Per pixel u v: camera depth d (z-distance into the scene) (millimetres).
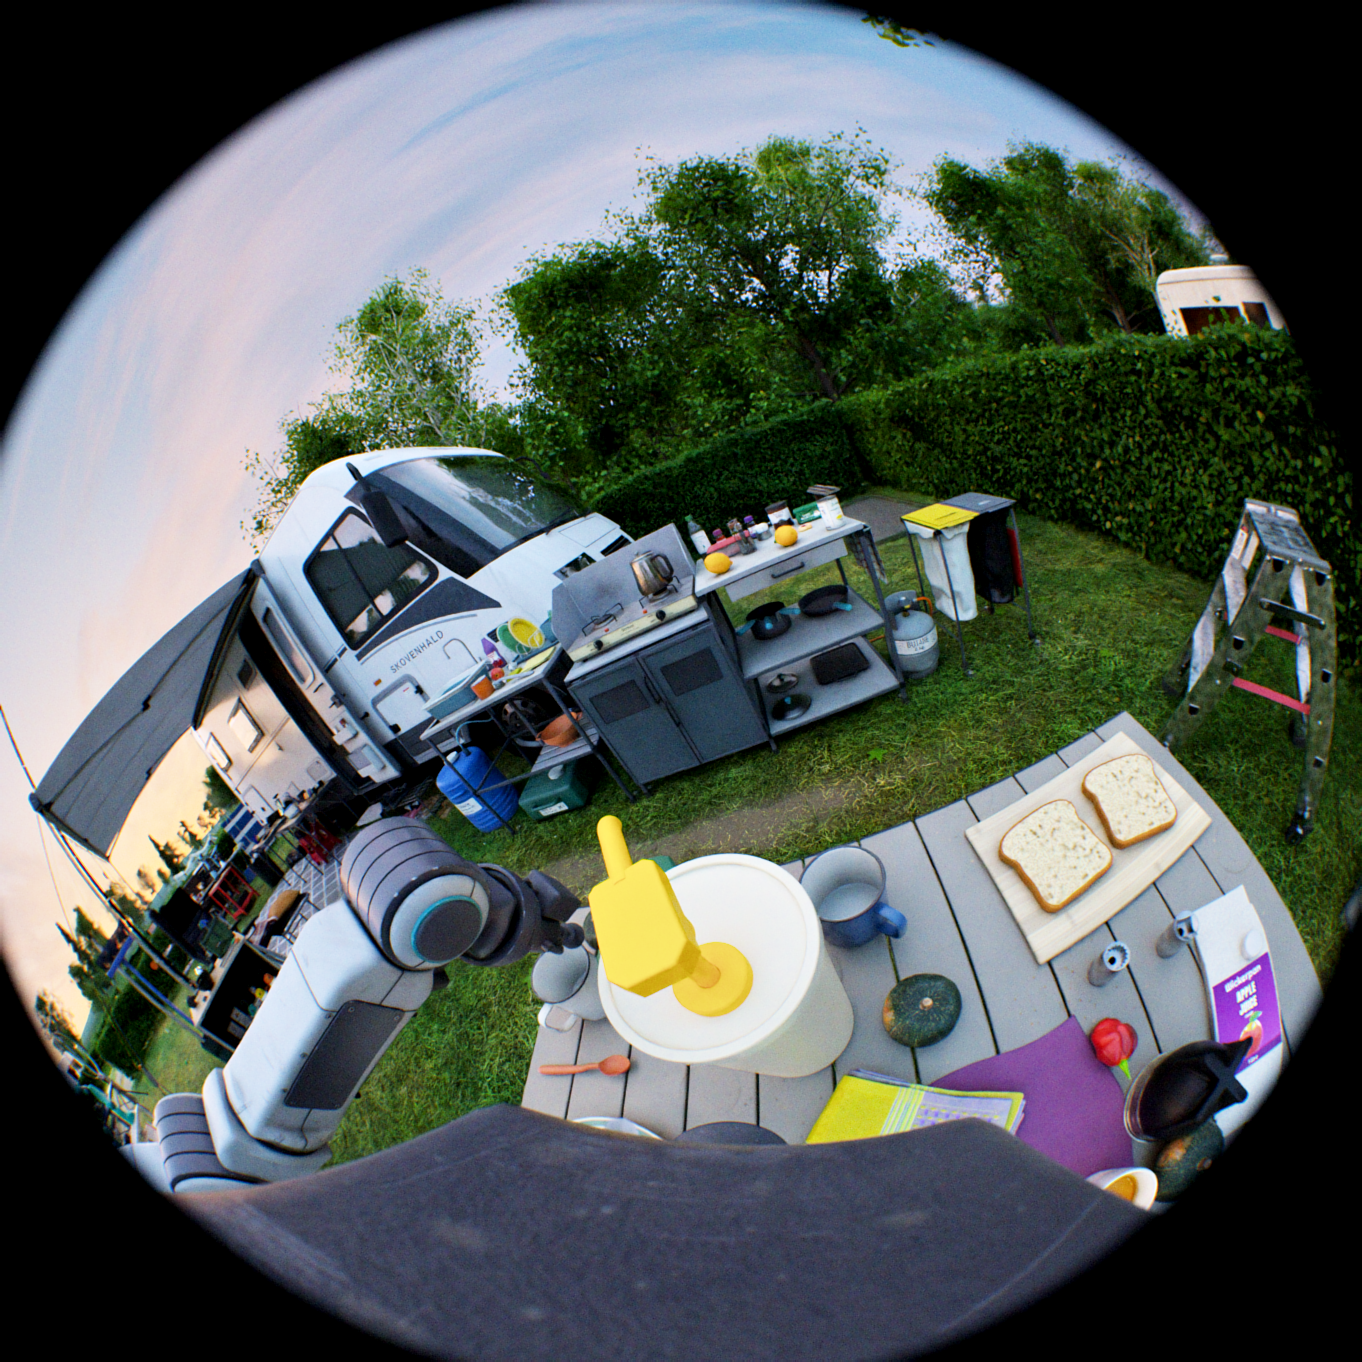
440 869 158
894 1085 197
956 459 2802
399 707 2603
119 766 1184
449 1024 1155
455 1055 1005
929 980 251
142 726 1432
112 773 1077
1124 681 921
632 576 1891
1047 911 248
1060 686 1136
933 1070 204
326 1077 93
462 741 2722
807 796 1457
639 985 119
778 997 161
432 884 151
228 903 3362
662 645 1496
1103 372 798
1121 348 576
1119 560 1321
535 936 220
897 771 1326
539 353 7754
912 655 1582
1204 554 706
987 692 1334
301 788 3363
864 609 1535
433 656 2377
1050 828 301
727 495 5264
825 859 394
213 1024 657
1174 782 221
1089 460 1269
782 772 1621
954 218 4140
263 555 2004
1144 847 211
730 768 1812
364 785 3203
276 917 1581
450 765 1913
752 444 4788
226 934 999
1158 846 198
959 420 2339
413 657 2389
